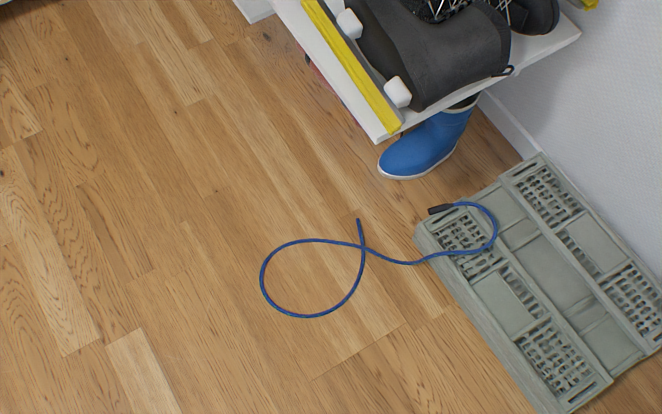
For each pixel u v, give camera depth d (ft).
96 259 3.682
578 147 3.560
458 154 4.070
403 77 2.638
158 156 4.011
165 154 4.019
